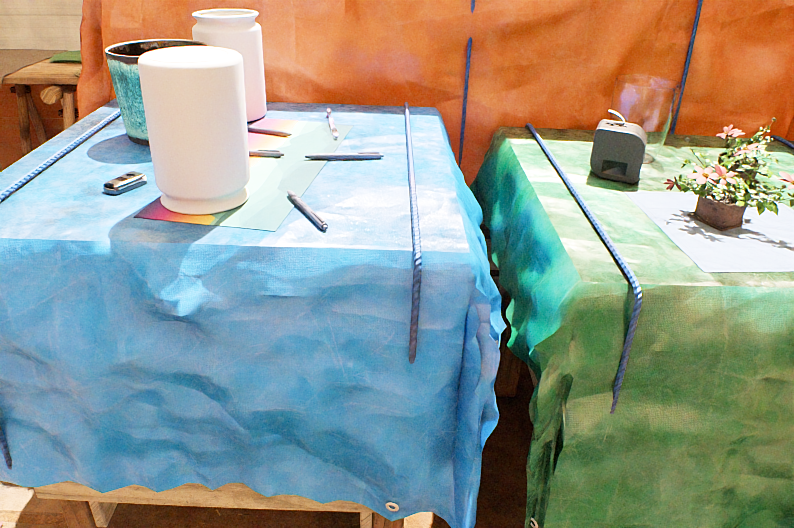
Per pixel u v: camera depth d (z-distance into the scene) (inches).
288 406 34.72
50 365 33.83
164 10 56.65
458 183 42.66
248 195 37.39
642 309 33.39
